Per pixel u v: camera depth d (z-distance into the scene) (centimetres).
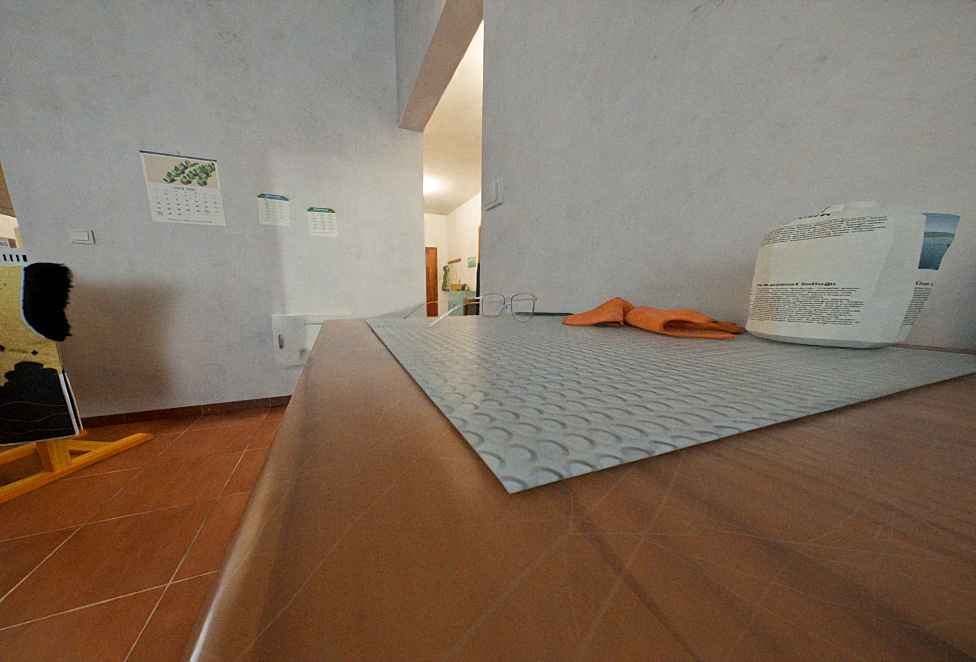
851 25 25.7
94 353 151.3
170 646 59.1
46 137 132.5
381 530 5.0
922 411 10.0
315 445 7.8
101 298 148.5
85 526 89.6
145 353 158.5
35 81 128.5
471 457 7.2
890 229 17.8
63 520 92.0
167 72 142.3
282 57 156.4
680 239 39.6
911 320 19.6
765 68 30.8
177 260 156.3
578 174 54.7
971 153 21.3
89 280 145.8
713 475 6.5
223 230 160.8
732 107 33.5
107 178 141.6
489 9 78.1
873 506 5.6
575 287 57.5
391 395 11.6
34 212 135.3
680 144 38.7
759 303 23.6
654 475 6.5
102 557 79.1
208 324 166.0
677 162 39.2
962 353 19.5
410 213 193.7
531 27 63.5
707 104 35.7
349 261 185.9
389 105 178.1
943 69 22.1
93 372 152.5
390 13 169.9
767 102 30.9
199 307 163.2
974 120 21.2
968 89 21.3
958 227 22.0
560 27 56.1
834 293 19.7
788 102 29.5
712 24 34.7
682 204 39.0
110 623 63.3
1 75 125.0
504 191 78.0
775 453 7.4
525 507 5.5
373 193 183.7
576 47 53.0
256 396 181.1
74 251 142.1
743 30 32.2
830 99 27.1
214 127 151.9
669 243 40.9
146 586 71.2
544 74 61.0
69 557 79.1
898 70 23.8
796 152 29.2
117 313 151.6
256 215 164.8
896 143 24.1
